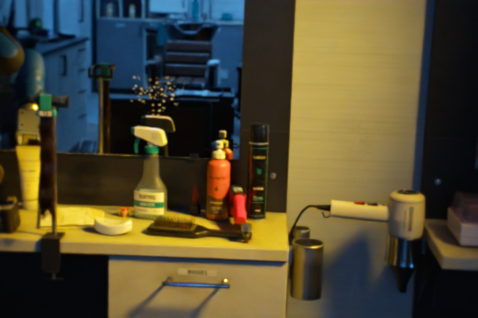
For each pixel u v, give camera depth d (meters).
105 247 2.128
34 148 2.369
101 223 2.183
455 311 2.477
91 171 2.434
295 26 2.366
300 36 2.370
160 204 2.312
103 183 2.440
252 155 2.315
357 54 2.375
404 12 2.349
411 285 2.496
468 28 2.324
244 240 2.149
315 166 2.439
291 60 2.356
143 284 2.151
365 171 2.437
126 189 2.441
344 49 2.373
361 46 2.370
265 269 2.133
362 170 2.436
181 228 2.188
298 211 2.465
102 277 2.312
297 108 2.409
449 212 2.307
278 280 2.137
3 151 2.432
